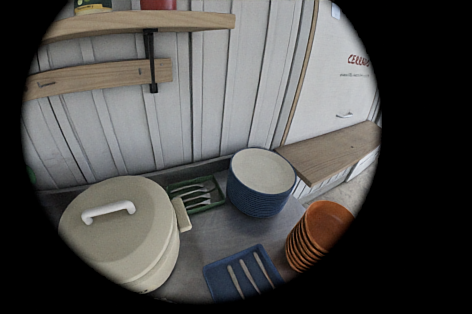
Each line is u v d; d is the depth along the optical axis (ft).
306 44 2.000
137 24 0.695
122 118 1.705
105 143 1.774
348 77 2.646
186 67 1.669
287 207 1.943
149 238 0.990
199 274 1.325
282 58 1.997
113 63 1.337
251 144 2.561
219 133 2.259
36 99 1.305
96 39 1.281
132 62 1.387
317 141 3.014
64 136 1.588
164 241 1.005
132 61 1.383
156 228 1.058
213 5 1.454
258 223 1.777
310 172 2.297
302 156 2.629
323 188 5.017
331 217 1.244
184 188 2.173
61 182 1.807
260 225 1.754
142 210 1.161
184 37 1.520
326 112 2.887
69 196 1.825
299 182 3.977
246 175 1.865
